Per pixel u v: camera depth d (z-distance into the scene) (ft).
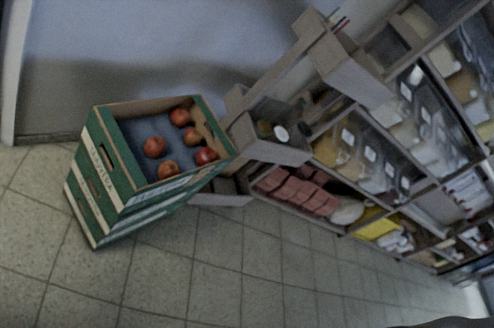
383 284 7.651
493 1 2.753
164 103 3.373
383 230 7.285
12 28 2.167
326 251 6.771
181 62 3.916
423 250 8.340
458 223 8.230
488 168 5.243
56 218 3.405
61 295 2.948
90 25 2.630
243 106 3.847
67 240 3.358
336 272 6.575
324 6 4.189
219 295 4.377
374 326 6.358
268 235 5.834
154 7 2.859
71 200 3.509
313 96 5.600
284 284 5.362
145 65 3.606
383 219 6.731
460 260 9.742
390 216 7.519
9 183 3.180
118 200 2.635
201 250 4.650
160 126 3.485
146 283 3.755
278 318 4.813
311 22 3.175
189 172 2.935
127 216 2.882
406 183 5.899
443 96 5.428
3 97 2.770
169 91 4.383
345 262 7.028
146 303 3.590
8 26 2.147
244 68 4.811
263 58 4.798
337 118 4.343
